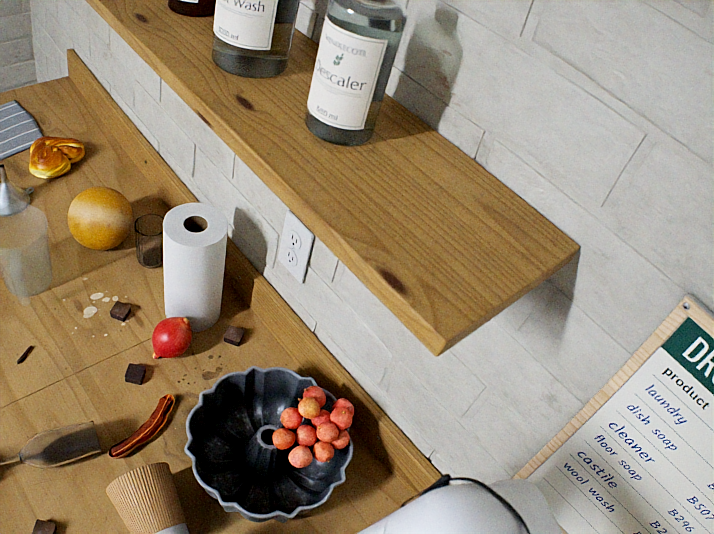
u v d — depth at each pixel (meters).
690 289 0.488
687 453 0.527
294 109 0.606
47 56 1.782
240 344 1.076
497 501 0.401
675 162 0.458
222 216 0.973
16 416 0.857
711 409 0.492
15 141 1.314
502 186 0.597
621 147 0.491
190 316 1.034
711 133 0.423
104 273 1.111
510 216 0.562
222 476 0.881
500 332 0.688
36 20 1.755
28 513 0.757
